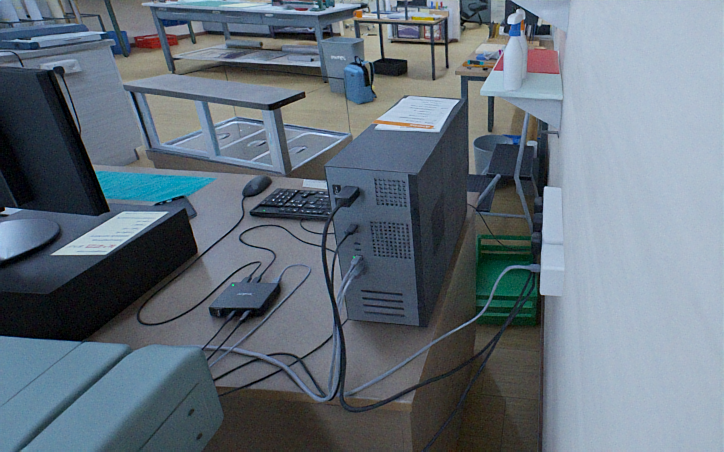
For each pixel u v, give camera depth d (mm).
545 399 1175
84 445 479
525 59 1368
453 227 1043
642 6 261
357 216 748
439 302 913
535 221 947
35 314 758
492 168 2079
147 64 5401
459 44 7657
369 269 791
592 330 383
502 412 1365
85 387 546
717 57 142
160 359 576
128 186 1316
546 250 815
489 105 3587
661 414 177
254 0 5505
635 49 274
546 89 1287
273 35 7398
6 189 766
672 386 166
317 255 1042
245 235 1106
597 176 415
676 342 164
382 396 711
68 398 530
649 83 232
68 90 2451
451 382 1115
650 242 210
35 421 501
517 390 1438
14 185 774
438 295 916
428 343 813
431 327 849
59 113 731
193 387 593
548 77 1429
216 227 1134
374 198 731
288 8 4770
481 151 2621
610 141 351
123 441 501
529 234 2290
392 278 795
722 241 129
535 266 813
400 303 817
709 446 131
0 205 782
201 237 1092
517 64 1243
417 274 782
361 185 723
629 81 287
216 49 5445
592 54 527
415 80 5198
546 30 3591
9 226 892
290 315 864
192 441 597
